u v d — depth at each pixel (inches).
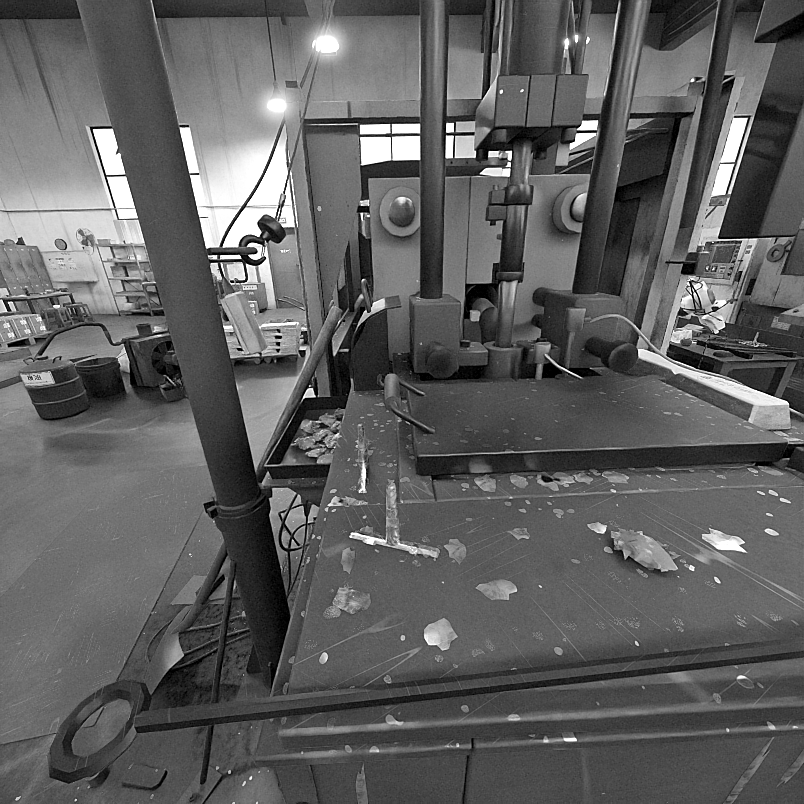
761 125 30.29
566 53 317.88
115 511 83.95
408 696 9.30
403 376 34.99
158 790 39.84
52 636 56.34
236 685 49.41
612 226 55.76
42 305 364.99
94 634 56.47
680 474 18.94
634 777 10.97
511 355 34.48
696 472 19.07
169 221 26.28
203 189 349.10
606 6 299.30
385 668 10.44
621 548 14.05
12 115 321.27
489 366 35.66
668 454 19.14
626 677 9.47
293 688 10.01
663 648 10.77
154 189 25.32
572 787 11.08
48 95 316.63
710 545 14.42
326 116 34.75
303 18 302.52
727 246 145.26
